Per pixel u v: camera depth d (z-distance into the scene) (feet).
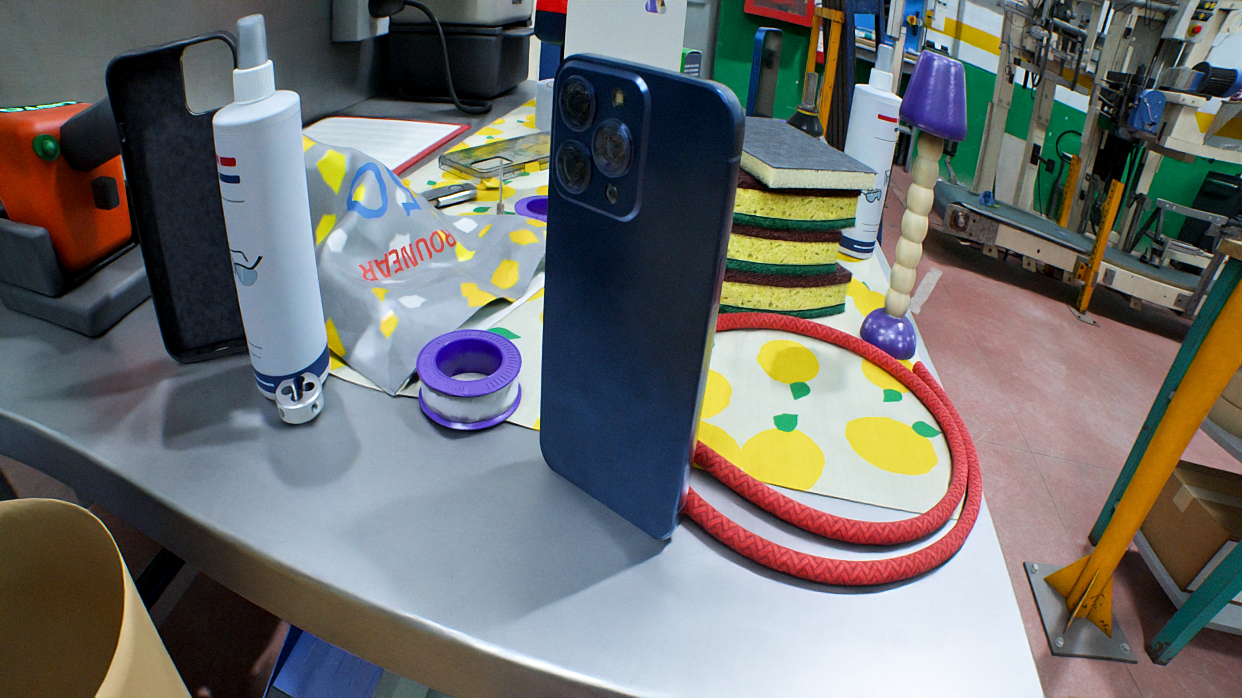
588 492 0.848
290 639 2.696
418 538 0.749
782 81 17.132
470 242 1.444
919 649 0.672
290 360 0.891
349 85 2.593
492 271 1.320
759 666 0.653
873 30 15.702
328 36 2.333
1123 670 3.692
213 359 0.984
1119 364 8.415
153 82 0.744
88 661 0.610
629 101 0.611
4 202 0.941
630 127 0.620
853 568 0.741
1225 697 3.536
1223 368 2.993
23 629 0.548
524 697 0.659
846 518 0.815
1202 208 14.366
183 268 0.906
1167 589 3.745
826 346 1.250
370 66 2.735
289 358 0.888
